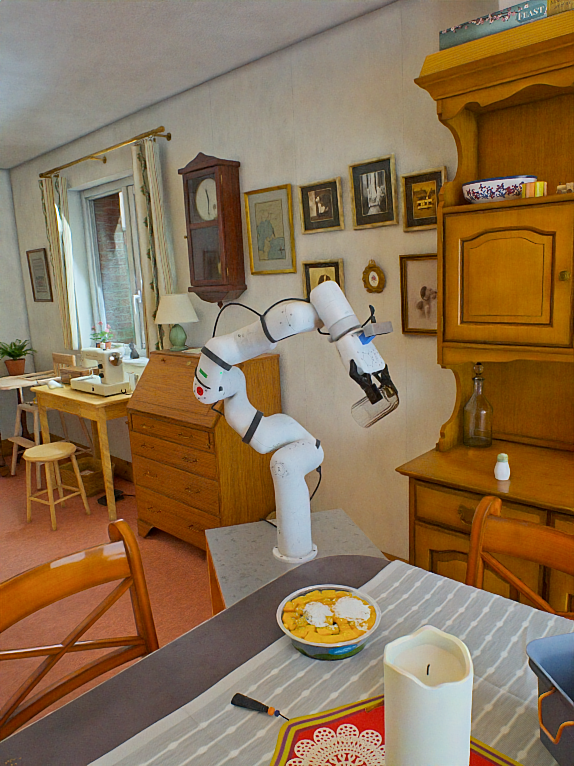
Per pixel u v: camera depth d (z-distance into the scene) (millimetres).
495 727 766
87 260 4143
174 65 2542
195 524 2723
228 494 2574
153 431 2837
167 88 2846
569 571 1178
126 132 3322
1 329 4630
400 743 544
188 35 2232
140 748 760
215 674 905
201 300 3108
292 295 2636
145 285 3226
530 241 1591
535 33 1449
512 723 771
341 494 2644
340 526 1715
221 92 2722
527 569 1556
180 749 757
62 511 3521
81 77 2618
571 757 664
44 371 4289
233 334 1493
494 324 1710
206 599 2475
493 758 715
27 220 4461
